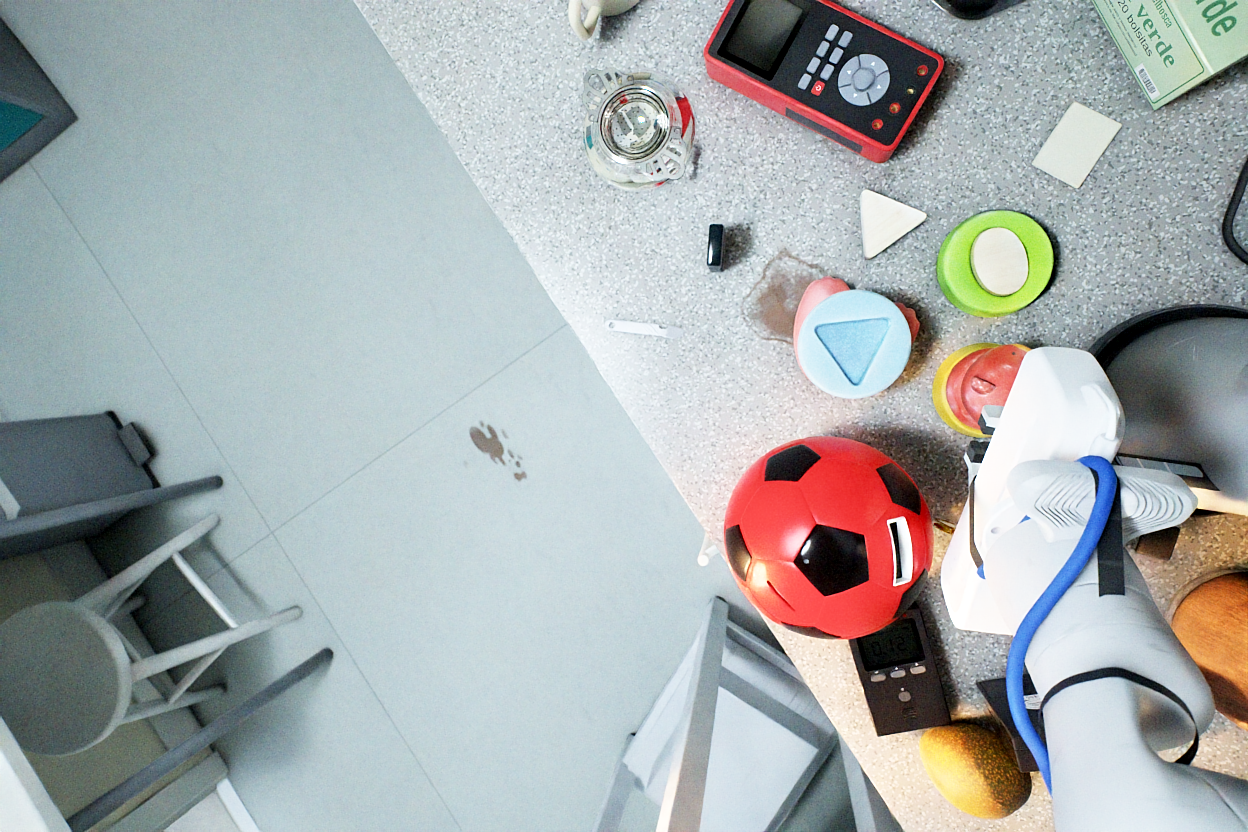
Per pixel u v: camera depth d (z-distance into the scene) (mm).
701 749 1047
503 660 1803
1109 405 416
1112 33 666
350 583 1861
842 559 558
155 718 1878
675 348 760
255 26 1790
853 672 754
